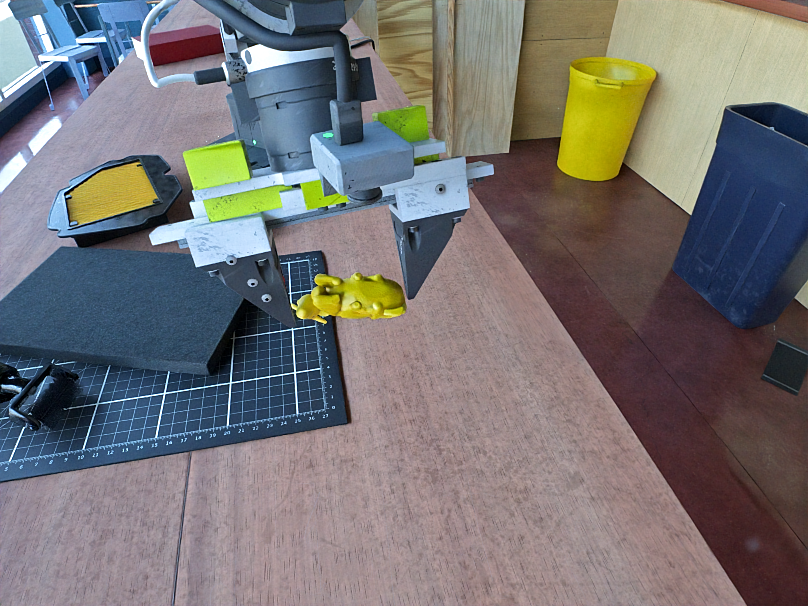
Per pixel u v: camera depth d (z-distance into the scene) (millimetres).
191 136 748
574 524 284
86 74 4830
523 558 269
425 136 286
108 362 375
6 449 319
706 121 2394
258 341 399
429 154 266
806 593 1168
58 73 4608
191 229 257
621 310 2011
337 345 399
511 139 3372
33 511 288
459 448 324
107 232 514
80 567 264
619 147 2776
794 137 1772
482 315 426
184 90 933
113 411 344
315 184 247
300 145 243
